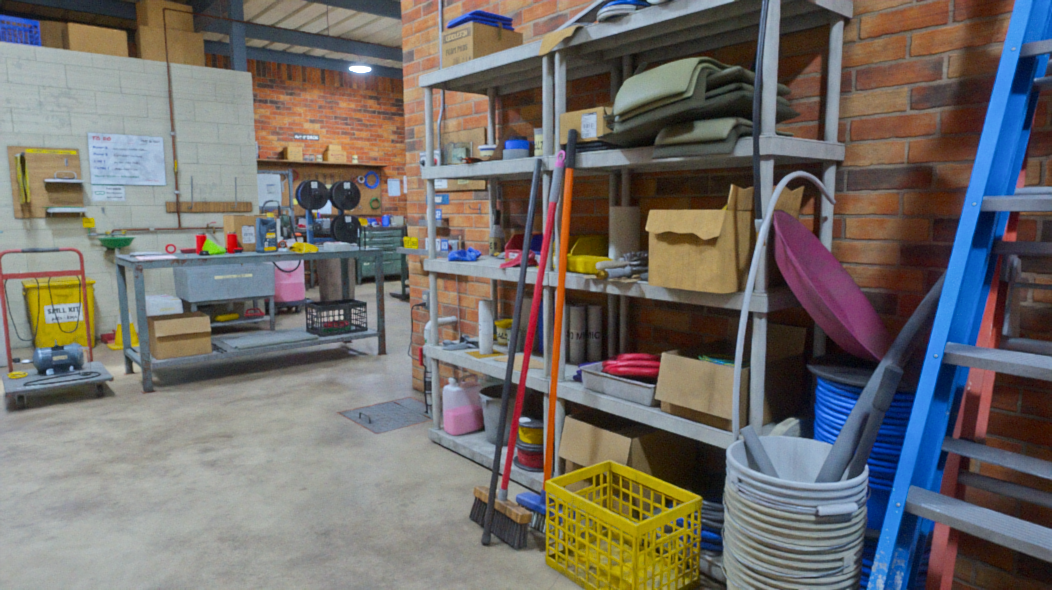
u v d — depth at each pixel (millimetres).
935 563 1433
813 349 2174
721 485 2415
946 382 1352
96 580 2116
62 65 5728
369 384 4469
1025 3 1272
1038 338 1755
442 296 3975
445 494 2740
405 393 4246
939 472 1399
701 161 2314
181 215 6441
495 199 3428
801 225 2047
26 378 4142
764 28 1675
